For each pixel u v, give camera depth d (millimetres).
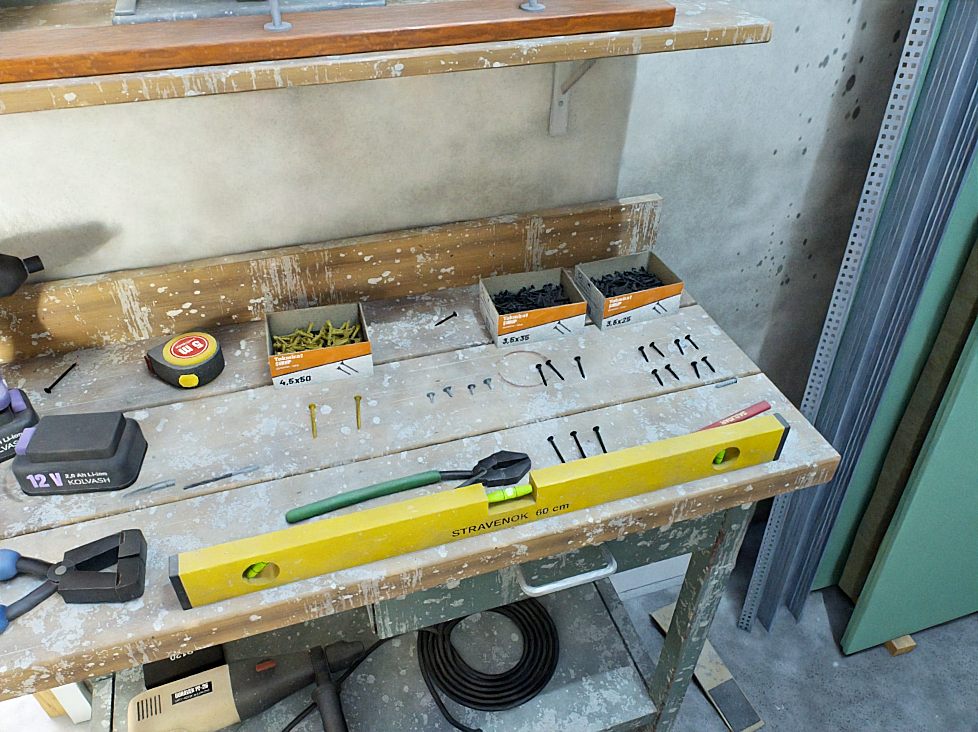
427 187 963
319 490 755
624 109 982
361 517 666
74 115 785
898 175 1017
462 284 1037
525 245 1030
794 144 1105
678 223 1129
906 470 1333
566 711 1195
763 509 1735
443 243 987
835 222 1231
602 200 1060
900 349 1162
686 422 838
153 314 921
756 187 1133
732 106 1030
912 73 919
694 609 1007
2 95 545
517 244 1025
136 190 852
